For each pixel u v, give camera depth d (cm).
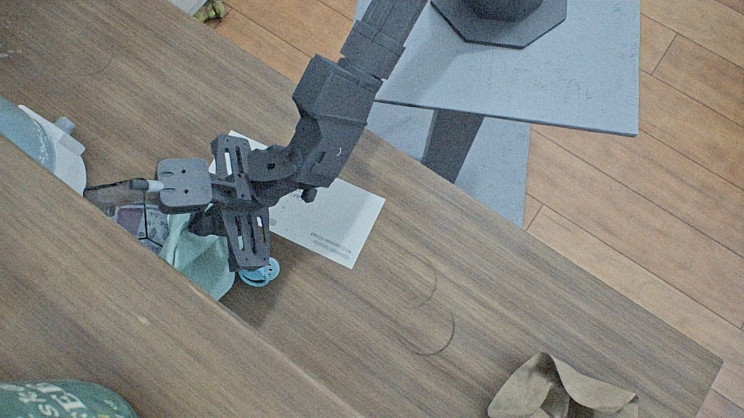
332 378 65.9
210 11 175.7
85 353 27.4
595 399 59.3
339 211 71.8
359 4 82.2
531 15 79.8
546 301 67.8
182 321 27.8
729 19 176.5
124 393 26.8
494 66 78.6
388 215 71.5
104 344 27.5
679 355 65.5
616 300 67.6
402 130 166.9
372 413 64.6
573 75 77.8
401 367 66.0
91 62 79.4
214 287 66.8
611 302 67.5
